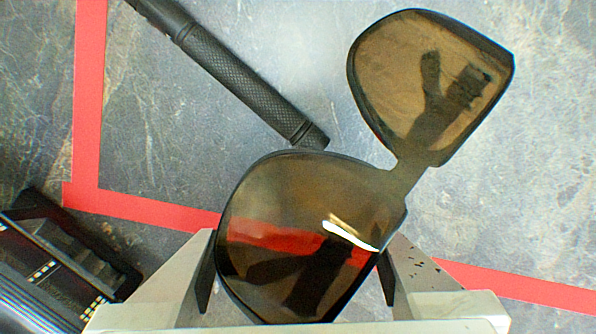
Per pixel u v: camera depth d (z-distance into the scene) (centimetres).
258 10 30.4
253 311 13.9
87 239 35.8
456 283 11.1
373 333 8.2
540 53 29.7
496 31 29.5
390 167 33.3
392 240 13.5
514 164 32.4
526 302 36.1
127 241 37.4
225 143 33.8
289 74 31.6
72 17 31.6
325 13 30.1
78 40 32.1
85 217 37.0
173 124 33.6
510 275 35.4
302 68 31.4
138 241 37.3
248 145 33.7
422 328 8.3
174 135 33.9
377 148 32.9
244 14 30.5
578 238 33.9
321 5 29.9
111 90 33.2
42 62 32.9
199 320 12.6
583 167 32.0
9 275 26.4
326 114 32.4
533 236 34.1
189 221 36.2
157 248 37.4
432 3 29.3
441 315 9.6
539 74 30.2
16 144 35.3
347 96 31.8
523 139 31.7
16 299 26.2
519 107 31.0
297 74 31.6
